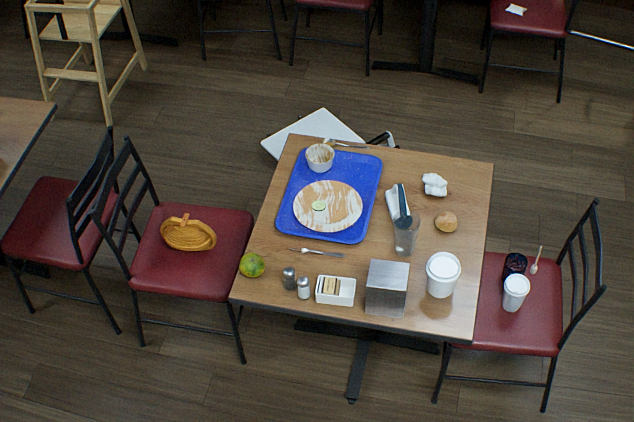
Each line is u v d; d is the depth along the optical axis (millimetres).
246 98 4089
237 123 3961
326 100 4069
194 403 2925
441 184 2586
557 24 3738
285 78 4194
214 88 4149
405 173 2701
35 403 2903
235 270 2760
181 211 2936
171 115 4011
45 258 2803
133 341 3109
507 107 4031
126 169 3757
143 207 3591
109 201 2979
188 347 3093
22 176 3739
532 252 3395
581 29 4521
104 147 2706
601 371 2986
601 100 4079
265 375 3009
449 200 2617
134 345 3096
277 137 3777
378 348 3087
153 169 3753
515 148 3828
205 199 3620
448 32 4471
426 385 2972
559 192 3631
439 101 4061
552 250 3401
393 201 2571
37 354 3057
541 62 4291
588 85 4162
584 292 2391
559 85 3970
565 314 3175
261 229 2541
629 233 3459
